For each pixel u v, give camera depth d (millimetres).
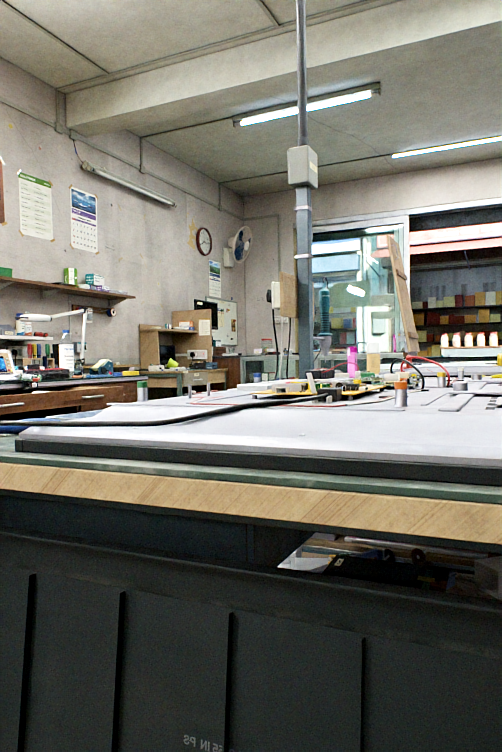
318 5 3239
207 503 537
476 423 552
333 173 6200
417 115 4744
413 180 6162
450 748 534
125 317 4890
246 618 633
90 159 4500
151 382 4733
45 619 752
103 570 702
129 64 3846
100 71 3908
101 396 2655
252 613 630
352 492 480
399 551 1819
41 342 4022
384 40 3249
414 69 3981
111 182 4732
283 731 603
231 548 680
